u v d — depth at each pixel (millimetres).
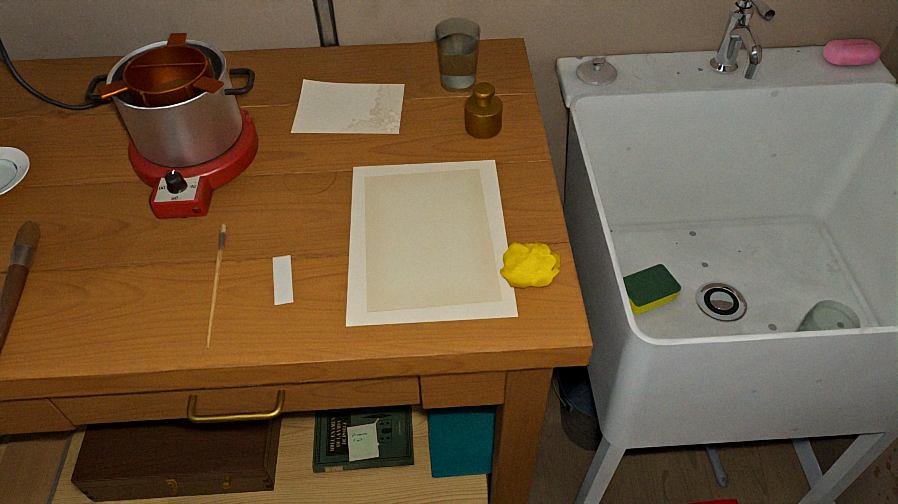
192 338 793
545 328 796
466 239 883
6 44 1137
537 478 1605
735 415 1014
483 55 1149
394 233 891
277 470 1427
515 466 1097
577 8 1151
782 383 935
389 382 874
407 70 1124
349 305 819
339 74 1119
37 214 923
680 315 1230
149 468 1318
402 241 882
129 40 1145
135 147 939
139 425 1376
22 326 806
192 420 847
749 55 1070
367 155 992
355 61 1142
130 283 846
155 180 914
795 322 1217
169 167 912
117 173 973
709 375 901
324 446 1429
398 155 991
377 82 1104
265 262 865
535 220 906
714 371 893
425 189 942
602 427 1100
